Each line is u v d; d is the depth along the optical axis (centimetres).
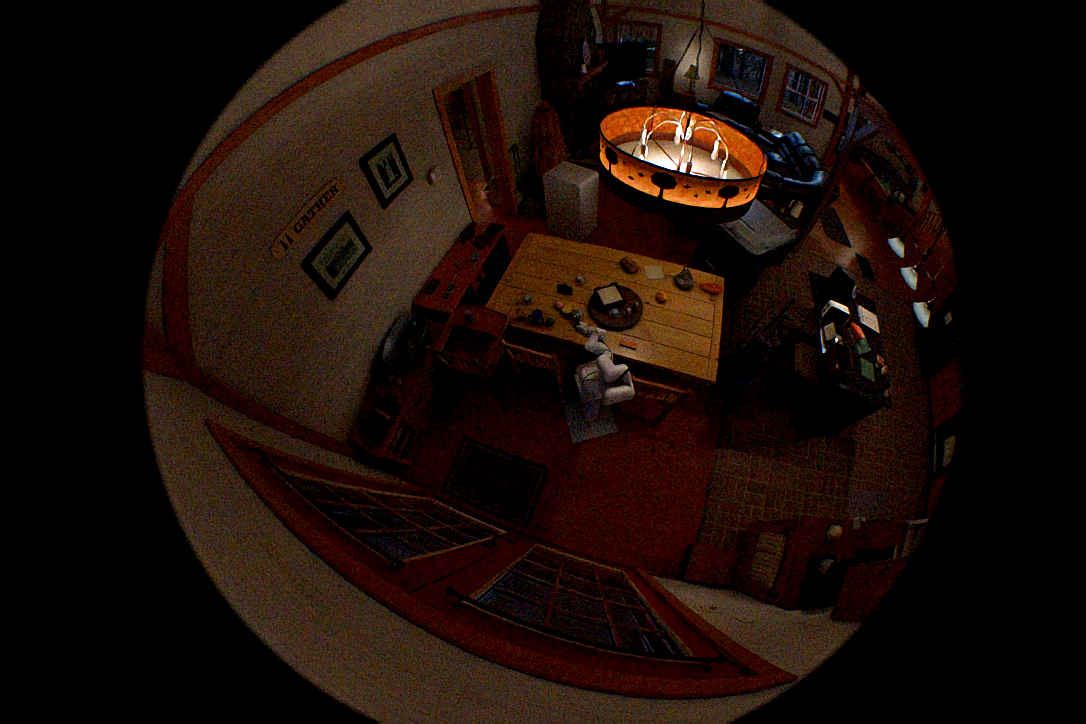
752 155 137.1
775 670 36.1
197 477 36.3
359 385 231.1
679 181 117.9
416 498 204.0
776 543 155.3
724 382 260.9
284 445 128.5
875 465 222.1
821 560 124.1
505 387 300.7
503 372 308.3
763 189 312.8
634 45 444.0
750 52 381.7
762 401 274.8
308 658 17.4
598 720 26.0
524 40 260.6
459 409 292.8
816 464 237.8
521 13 224.6
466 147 547.8
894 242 146.1
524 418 285.2
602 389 172.7
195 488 32.0
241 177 89.3
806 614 95.2
